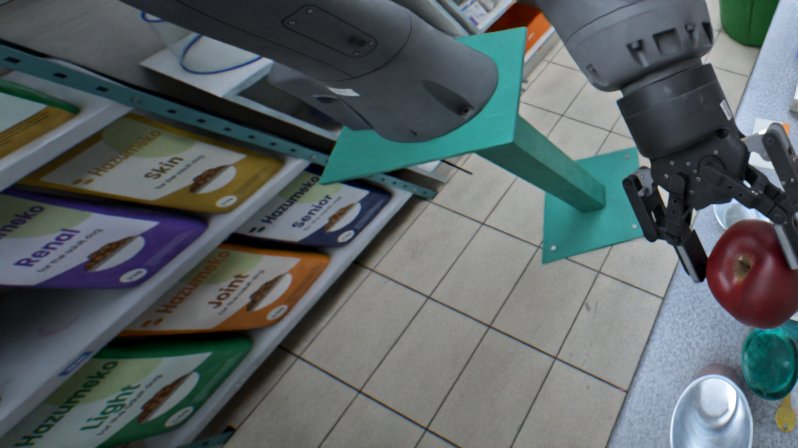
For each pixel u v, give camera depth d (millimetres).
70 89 709
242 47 392
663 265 1312
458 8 1332
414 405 1071
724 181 213
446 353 1147
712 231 551
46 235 688
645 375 446
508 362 1136
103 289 805
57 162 692
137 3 317
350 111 571
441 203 1433
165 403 896
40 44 761
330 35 426
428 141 602
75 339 750
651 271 1300
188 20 341
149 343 884
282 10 376
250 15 360
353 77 485
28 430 737
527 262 1310
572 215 1402
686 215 247
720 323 480
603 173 1509
